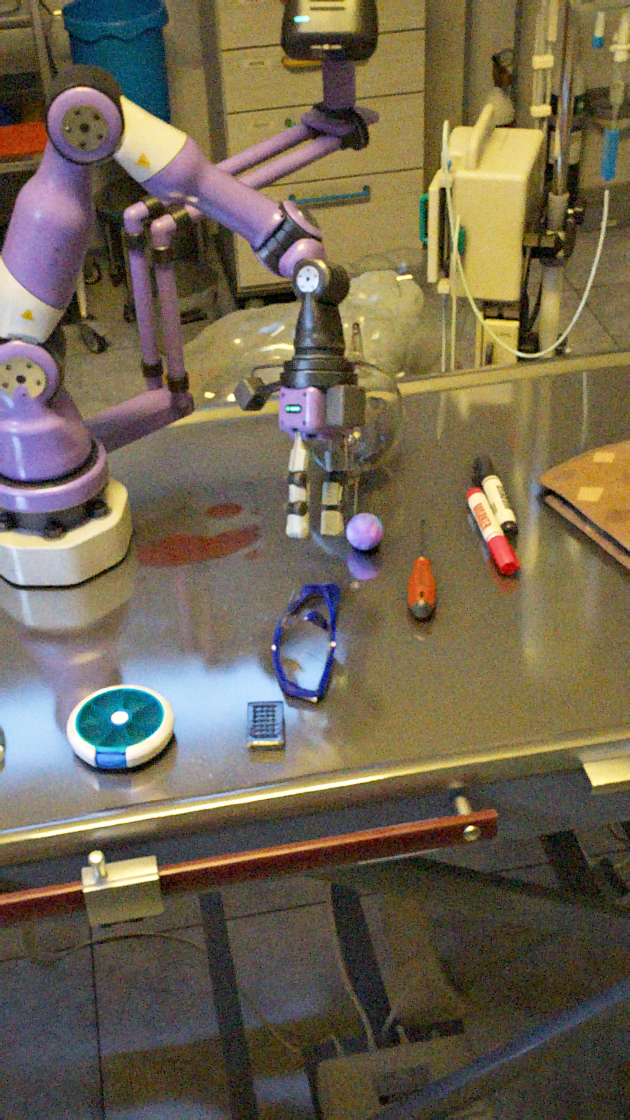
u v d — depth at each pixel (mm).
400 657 1243
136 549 1395
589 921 1366
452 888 1299
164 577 1356
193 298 3630
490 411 1570
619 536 1336
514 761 1129
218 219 1200
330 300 1214
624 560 1331
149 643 1277
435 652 1246
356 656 1247
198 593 1333
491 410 1572
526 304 1862
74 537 1332
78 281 3674
